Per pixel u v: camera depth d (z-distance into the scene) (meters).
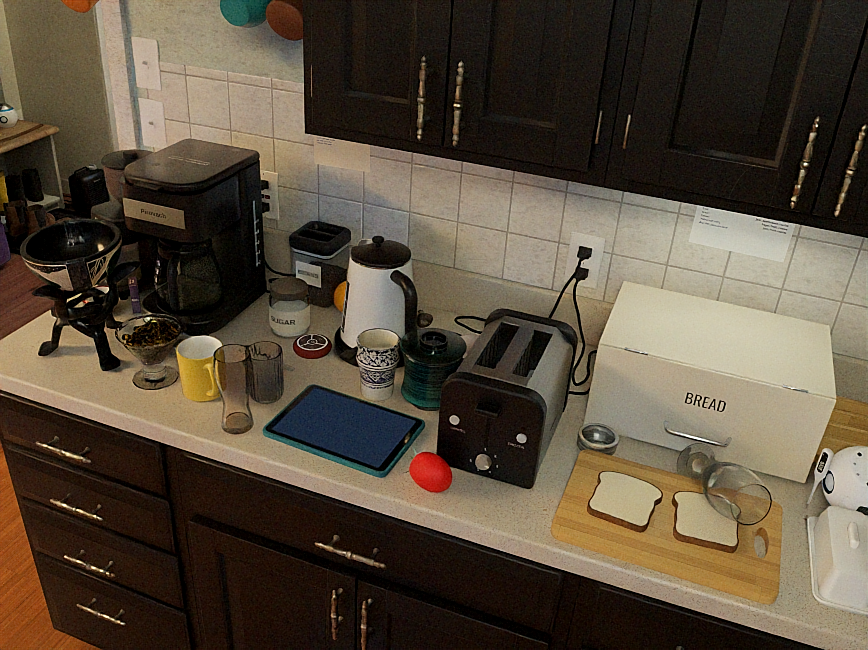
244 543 1.518
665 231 1.594
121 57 1.840
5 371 1.540
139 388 1.520
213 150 1.675
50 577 1.840
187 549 1.627
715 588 1.177
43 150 4.293
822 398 1.299
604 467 1.376
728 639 1.213
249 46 1.732
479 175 1.681
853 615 1.148
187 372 1.461
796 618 1.139
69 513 1.723
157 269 1.657
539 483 1.359
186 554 1.636
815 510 1.337
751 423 1.365
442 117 1.304
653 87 1.167
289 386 1.555
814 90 1.093
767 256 1.544
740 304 1.608
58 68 4.249
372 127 1.356
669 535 1.245
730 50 1.110
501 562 1.309
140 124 1.930
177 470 1.521
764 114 1.133
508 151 1.291
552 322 1.444
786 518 1.317
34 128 4.138
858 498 1.251
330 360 1.641
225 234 1.729
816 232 1.491
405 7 1.249
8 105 4.142
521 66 1.223
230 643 1.703
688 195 1.242
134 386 1.525
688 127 1.181
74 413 1.500
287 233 1.912
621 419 1.453
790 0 1.055
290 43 1.695
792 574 1.212
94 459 1.565
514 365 1.321
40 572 1.886
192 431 1.421
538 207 1.666
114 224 1.552
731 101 1.140
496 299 1.781
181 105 1.860
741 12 1.083
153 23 1.789
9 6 4.177
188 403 1.490
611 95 1.213
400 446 1.405
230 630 1.684
